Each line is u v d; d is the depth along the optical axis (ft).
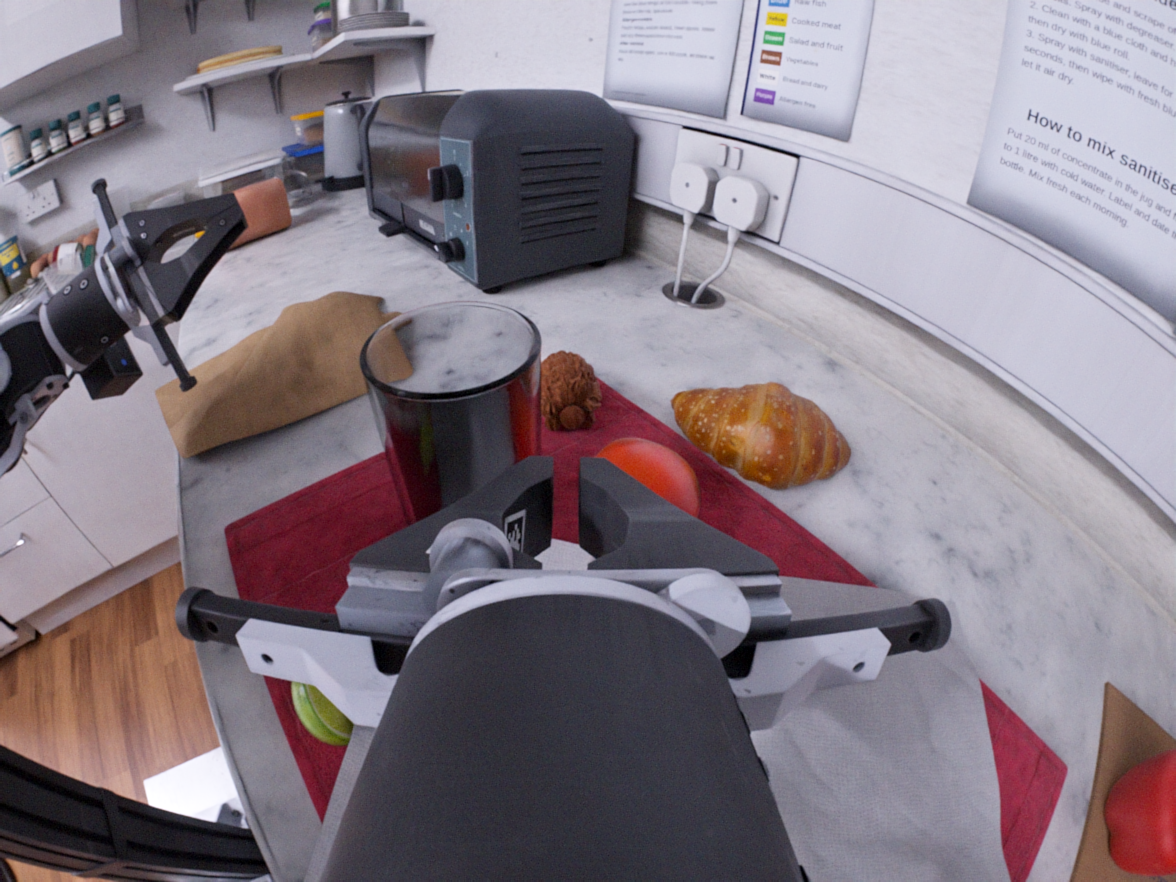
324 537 0.825
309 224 2.388
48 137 1.820
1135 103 0.396
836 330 1.449
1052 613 0.746
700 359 1.396
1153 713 0.482
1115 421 0.695
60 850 0.322
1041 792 0.449
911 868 0.396
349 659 0.241
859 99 1.025
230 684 0.594
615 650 0.167
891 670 0.668
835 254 1.218
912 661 0.680
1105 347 0.671
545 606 0.191
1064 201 0.692
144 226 0.655
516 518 0.427
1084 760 0.472
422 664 0.179
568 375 1.015
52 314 0.532
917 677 0.654
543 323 1.495
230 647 0.642
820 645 0.265
